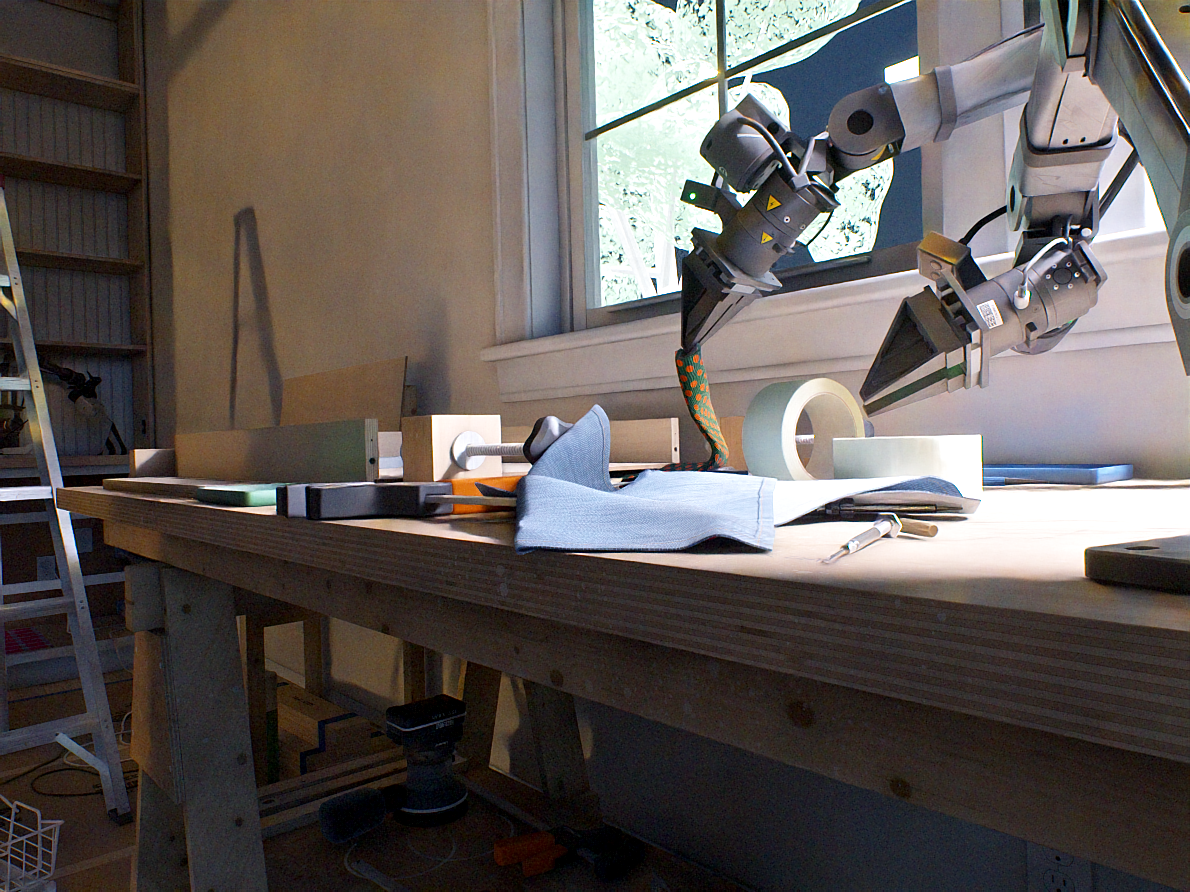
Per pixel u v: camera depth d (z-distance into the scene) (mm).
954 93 748
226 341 3103
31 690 3264
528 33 1714
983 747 323
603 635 487
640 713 465
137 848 1287
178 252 3527
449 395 1955
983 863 1046
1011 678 257
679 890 1119
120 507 1111
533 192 1716
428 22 1989
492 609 571
